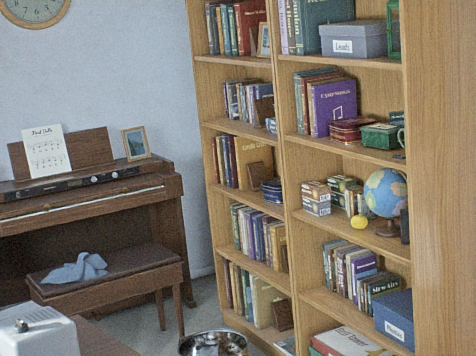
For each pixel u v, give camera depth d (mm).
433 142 2448
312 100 2957
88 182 4070
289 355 3475
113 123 4347
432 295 2563
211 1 3722
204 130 3837
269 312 3771
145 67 4374
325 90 2960
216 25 3660
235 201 3989
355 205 3008
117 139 4374
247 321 3876
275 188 3415
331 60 2703
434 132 2443
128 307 4355
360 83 3039
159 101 4449
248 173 3694
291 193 3171
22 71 4069
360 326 2916
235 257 3823
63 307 3491
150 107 4430
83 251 4330
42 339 1726
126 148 4245
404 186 2708
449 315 2615
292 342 3574
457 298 2618
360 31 2590
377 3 2846
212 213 3941
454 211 2541
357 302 3093
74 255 4310
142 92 4392
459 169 2518
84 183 4061
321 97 2957
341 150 2761
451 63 2424
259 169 3712
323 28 2775
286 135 3093
